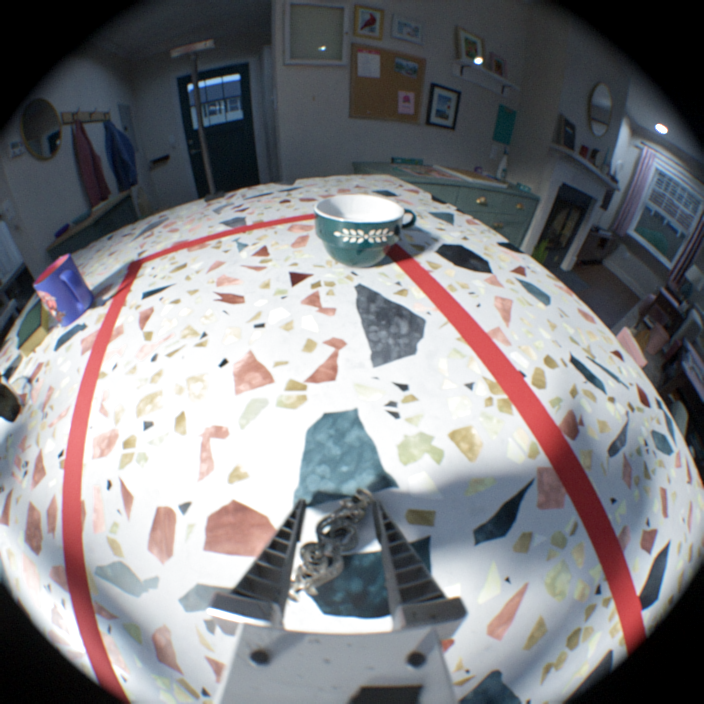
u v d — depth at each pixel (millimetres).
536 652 62
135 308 288
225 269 341
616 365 240
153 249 414
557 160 1043
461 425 196
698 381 639
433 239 418
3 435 125
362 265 324
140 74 1041
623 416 188
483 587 111
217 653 75
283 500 157
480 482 164
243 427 191
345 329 263
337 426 195
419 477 169
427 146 1224
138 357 232
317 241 393
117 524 122
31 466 122
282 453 179
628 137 1163
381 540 119
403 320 274
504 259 395
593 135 920
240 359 235
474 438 188
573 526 127
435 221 483
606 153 1005
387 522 127
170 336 253
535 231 1539
